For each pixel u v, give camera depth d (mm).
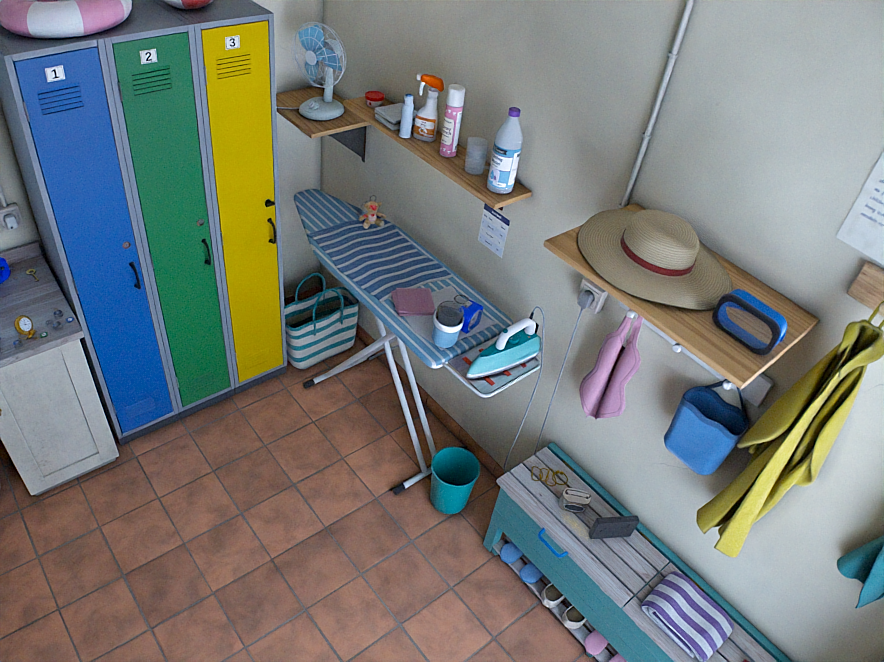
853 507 1593
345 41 2614
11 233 2354
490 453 2880
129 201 2157
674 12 1511
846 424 1538
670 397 1963
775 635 1944
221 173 2330
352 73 2658
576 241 1621
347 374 3274
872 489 1535
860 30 1211
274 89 2268
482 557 2605
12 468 2633
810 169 1398
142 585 2345
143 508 2583
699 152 1601
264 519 2621
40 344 2115
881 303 1320
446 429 3084
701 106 1550
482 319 2360
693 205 1670
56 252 2132
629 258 1551
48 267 2412
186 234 2384
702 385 1852
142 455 2772
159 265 2384
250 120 2280
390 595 2443
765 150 1465
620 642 2132
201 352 2774
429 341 2244
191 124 2142
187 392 2856
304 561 2505
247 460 2824
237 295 2721
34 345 2109
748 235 1577
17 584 2272
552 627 2414
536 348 2229
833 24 1247
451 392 2952
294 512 2662
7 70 1678
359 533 2626
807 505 1703
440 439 3034
